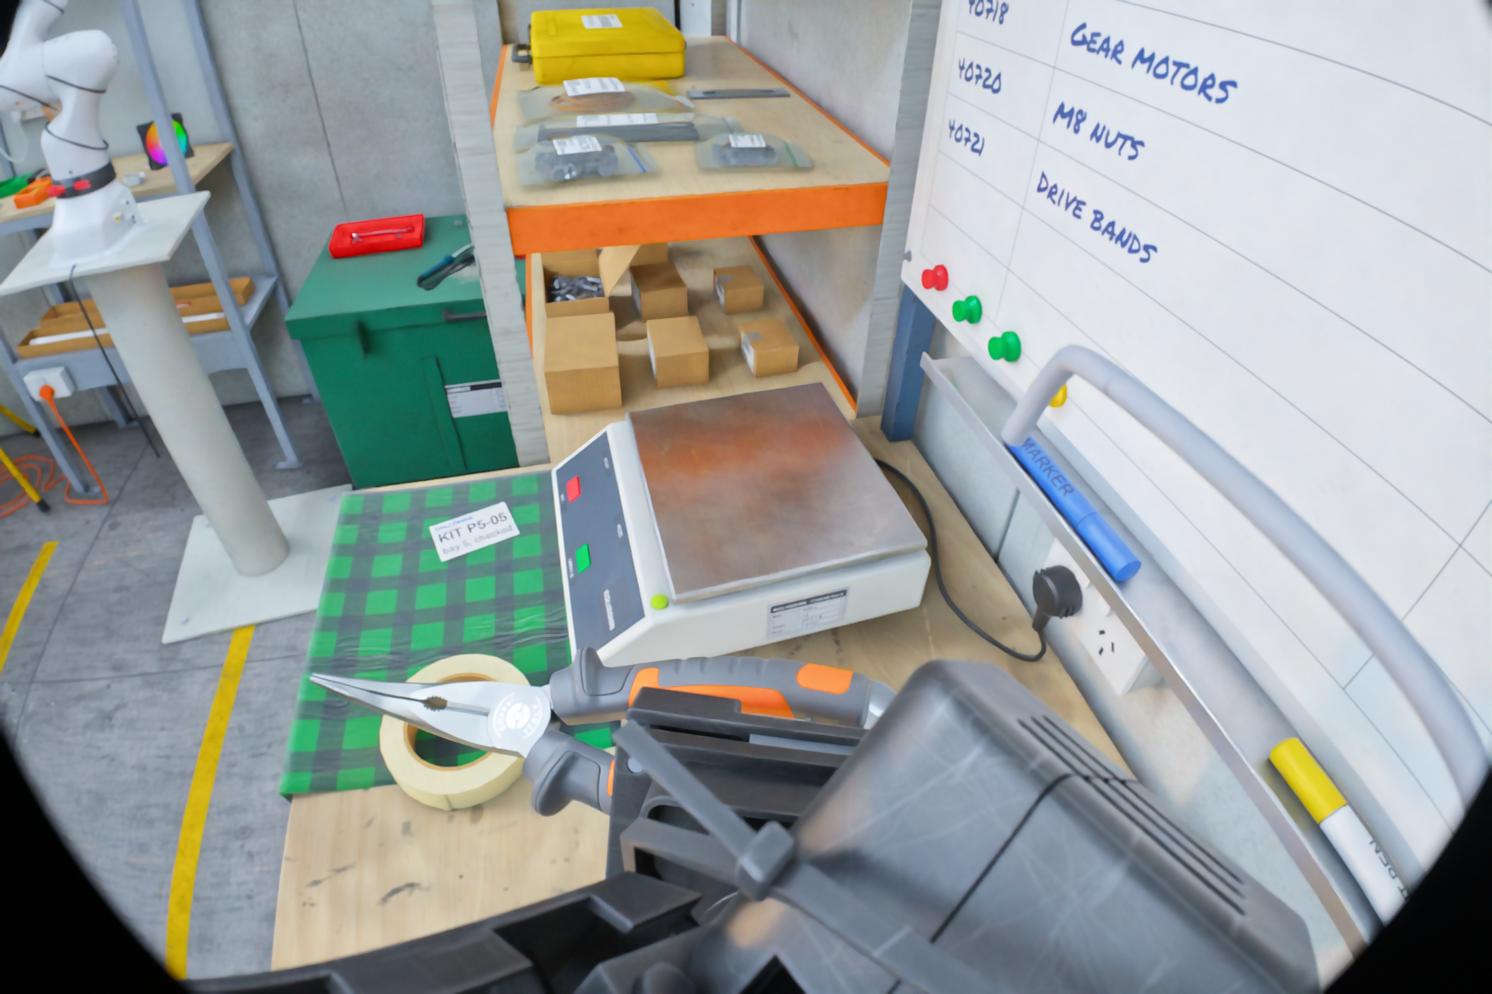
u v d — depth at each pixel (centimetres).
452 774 48.0
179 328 140.0
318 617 60.1
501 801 49.1
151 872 113.5
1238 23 32.2
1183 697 35.3
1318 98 28.9
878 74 84.6
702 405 72.5
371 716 53.6
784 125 90.1
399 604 62.6
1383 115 26.1
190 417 146.1
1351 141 27.8
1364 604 6.0
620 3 195.6
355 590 63.3
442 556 67.0
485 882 44.5
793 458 66.3
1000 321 56.9
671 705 20.5
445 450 190.6
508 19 132.4
